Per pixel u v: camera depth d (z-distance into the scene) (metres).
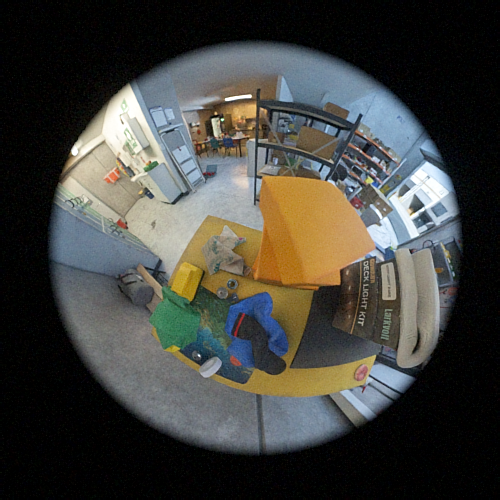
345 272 0.283
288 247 0.060
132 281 0.438
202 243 0.336
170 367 0.209
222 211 1.532
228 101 1.577
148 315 0.466
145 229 1.393
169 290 0.194
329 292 0.269
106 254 0.338
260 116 2.132
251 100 1.553
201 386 0.189
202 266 0.303
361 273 0.206
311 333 0.216
